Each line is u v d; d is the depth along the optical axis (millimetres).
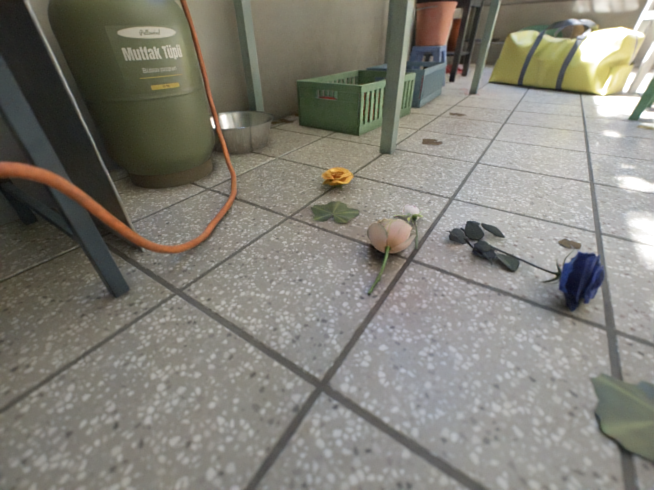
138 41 648
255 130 1050
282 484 286
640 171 878
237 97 1296
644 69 1796
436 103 1765
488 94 1967
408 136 1229
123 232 425
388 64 903
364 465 297
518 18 3284
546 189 796
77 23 611
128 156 775
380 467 295
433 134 1239
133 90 688
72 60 665
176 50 710
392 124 987
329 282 516
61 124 509
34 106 542
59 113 490
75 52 647
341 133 1283
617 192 772
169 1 691
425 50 2069
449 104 1733
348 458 302
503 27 3389
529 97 1850
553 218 675
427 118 1466
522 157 995
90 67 658
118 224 415
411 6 823
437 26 1967
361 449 308
